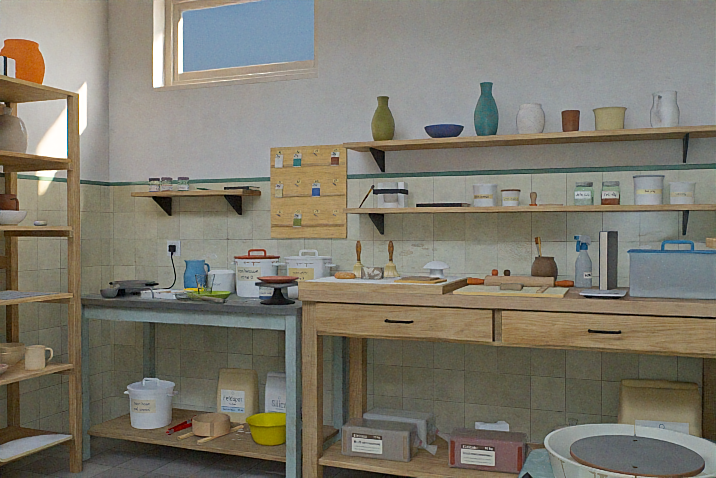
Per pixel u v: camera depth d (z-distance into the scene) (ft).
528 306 8.163
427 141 10.000
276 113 11.710
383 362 11.055
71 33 12.102
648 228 9.604
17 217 9.605
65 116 11.992
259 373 11.878
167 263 12.533
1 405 10.762
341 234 11.234
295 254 11.592
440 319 8.604
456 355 10.622
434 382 10.755
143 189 12.701
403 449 9.207
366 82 11.113
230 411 11.411
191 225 12.333
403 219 10.897
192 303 10.028
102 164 12.843
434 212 10.173
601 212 9.825
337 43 11.285
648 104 9.602
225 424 10.641
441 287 8.543
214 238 12.163
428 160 10.761
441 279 9.098
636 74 9.652
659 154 9.561
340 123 11.288
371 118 11.092
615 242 9.344
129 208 12.823
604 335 7.906
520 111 9.713
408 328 8.757
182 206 12.396
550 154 10.093
